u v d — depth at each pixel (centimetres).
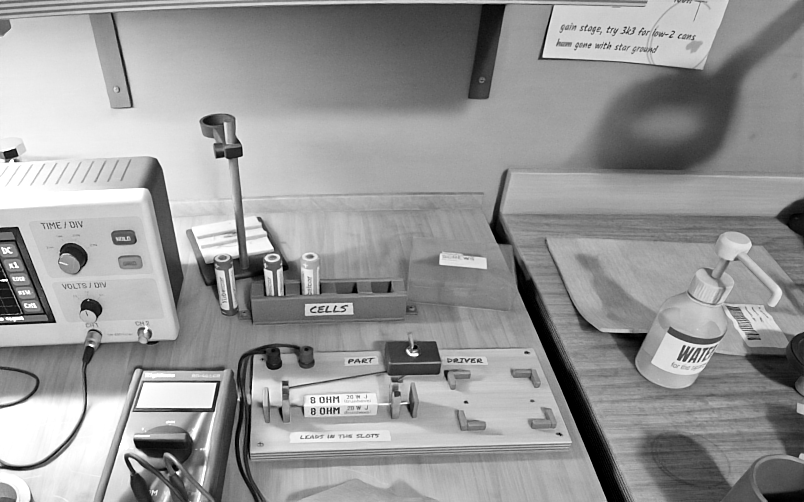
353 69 64.3
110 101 65.3
